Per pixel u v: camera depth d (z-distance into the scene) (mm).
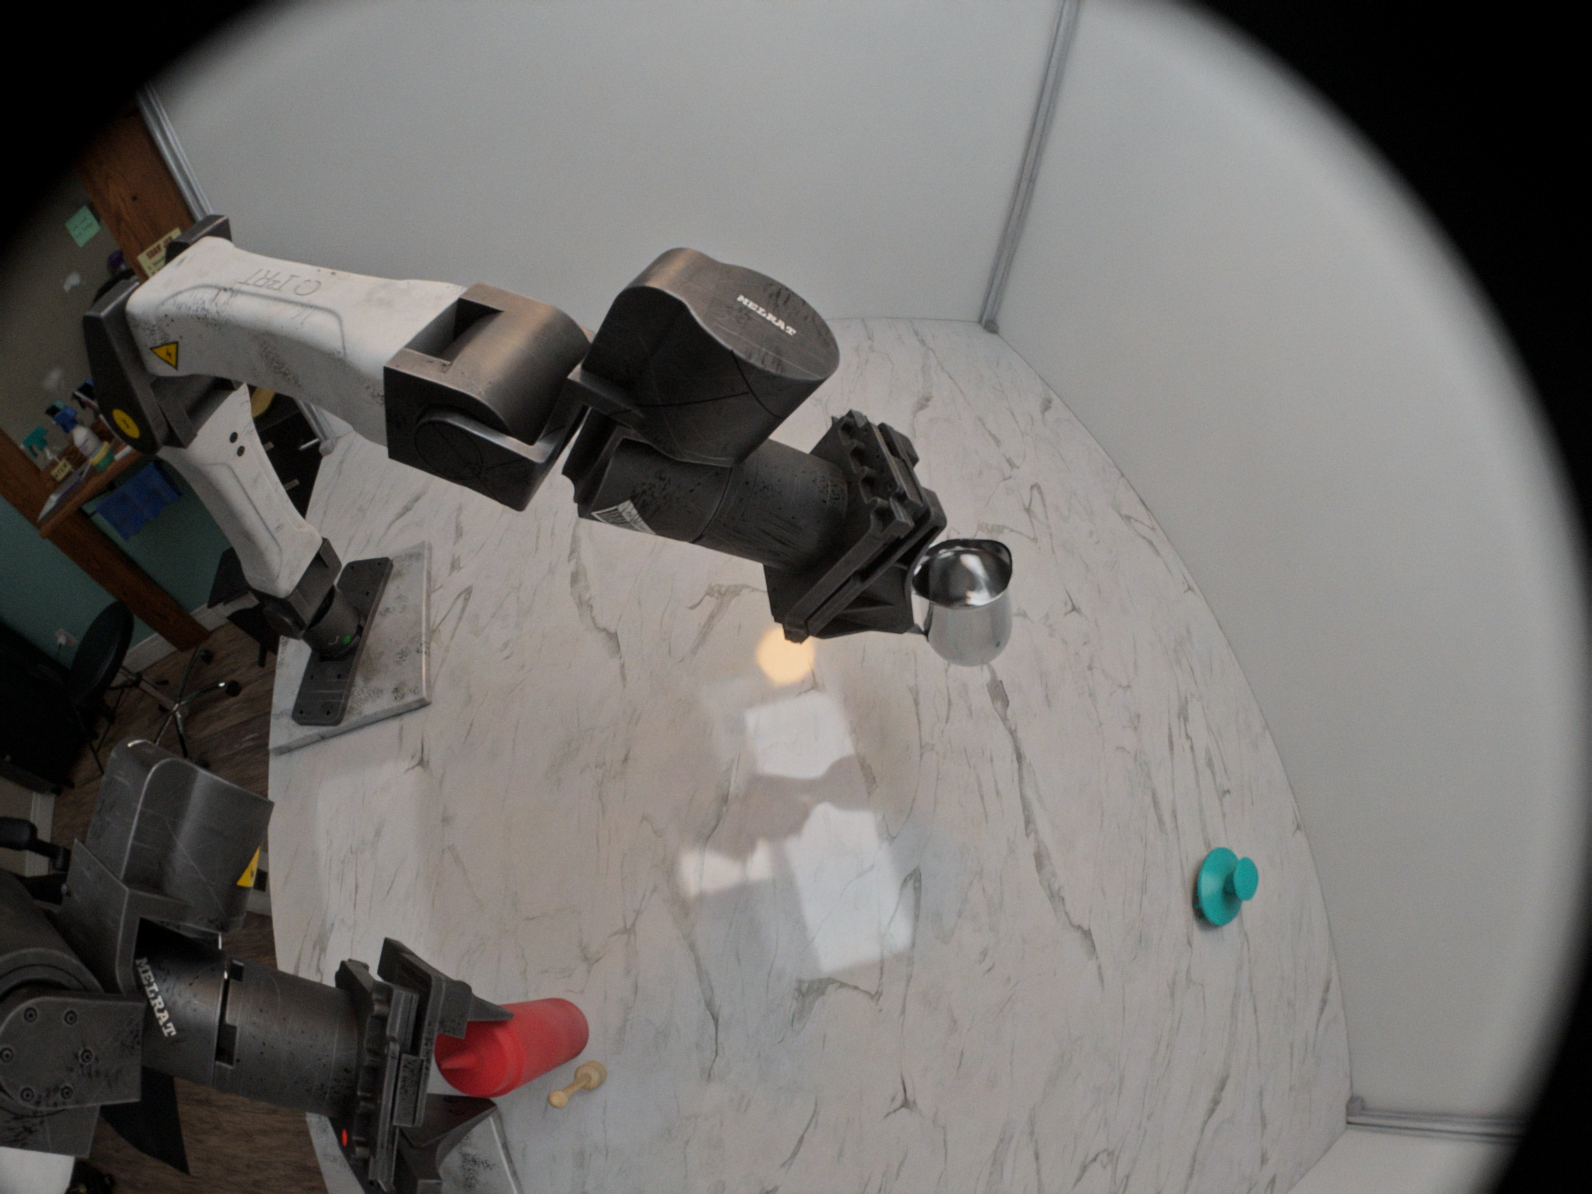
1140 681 528
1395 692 305
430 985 179
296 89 197
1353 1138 290
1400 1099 252
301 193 324
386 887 462
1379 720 332
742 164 484
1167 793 484
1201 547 550
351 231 408
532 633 549
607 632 548
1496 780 185
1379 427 233
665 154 453
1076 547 591
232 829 149
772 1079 409
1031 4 210
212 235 125
